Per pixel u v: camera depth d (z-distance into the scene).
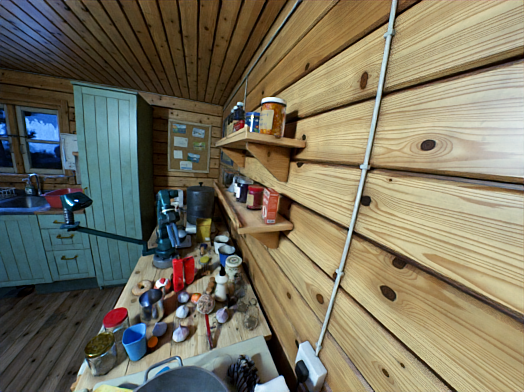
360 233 0.323
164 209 0.693
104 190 1.367
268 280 0.721
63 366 0.926
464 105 0.185
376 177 0.292
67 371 0.907
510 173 0.153
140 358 0.489
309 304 0.457
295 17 0.545
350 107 0.345
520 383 0.137
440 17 0.201
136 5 0.652
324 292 0.405
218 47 0.924
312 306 0.444
